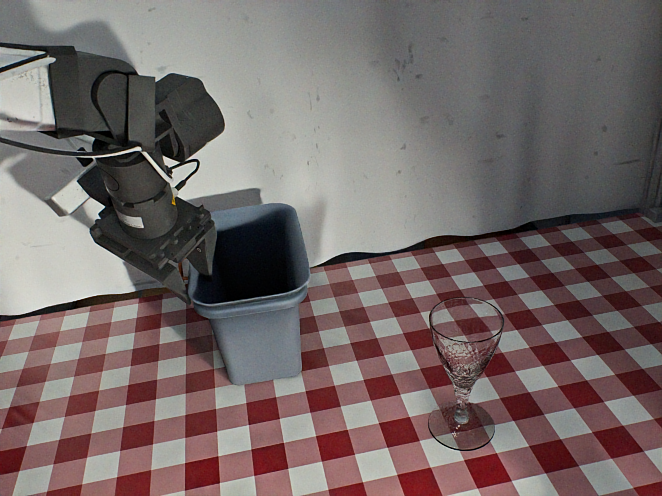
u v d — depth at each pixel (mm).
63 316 880
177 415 698
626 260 890
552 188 983
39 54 439
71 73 461
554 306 813
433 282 881
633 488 573
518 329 779
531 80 879
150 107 507
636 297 815
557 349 742
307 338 796
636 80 899
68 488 623
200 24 759
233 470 626
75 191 636
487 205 959
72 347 818
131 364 779
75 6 714
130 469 637
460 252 943
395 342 776
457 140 902
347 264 939
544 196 989
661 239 930
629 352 728
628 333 756
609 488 575
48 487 626
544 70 883
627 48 873
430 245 2309
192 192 861
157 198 581
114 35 738
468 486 589
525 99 890
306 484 605
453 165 924
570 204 1006
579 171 976
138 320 858
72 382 759
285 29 767
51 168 812
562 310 804
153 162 527
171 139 564
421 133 889
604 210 1011
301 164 857
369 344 776
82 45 736
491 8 806
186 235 624
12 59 442
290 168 854
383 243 952
